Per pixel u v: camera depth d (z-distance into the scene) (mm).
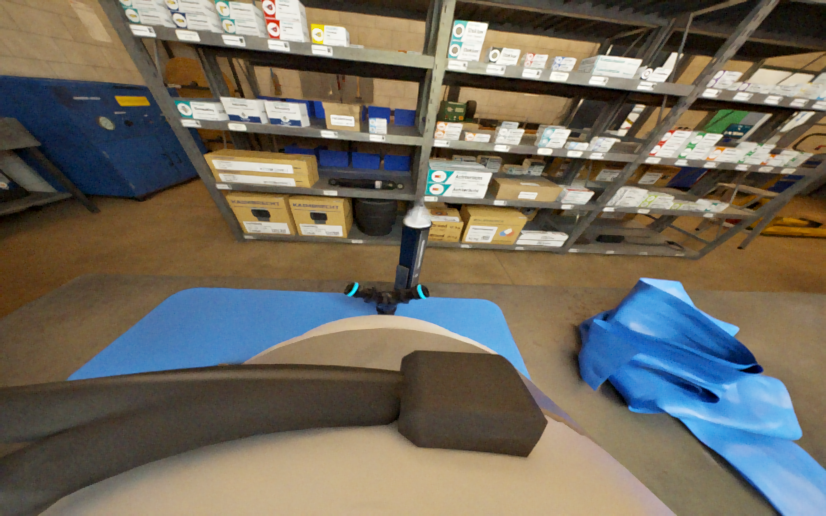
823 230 2856
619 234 2256
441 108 3359
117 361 195
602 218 2589
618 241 2071
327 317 251
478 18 1555
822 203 4426
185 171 2590
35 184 1954
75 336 215
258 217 1629
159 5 907
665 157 1388
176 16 918
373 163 1952
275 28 956
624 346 196
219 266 1512
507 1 1191
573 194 1581
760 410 182
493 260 1832
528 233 1850
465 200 1559
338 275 1530
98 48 2300
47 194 1760
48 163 1665
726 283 1818
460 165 1565
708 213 1709
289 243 1806
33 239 1596
